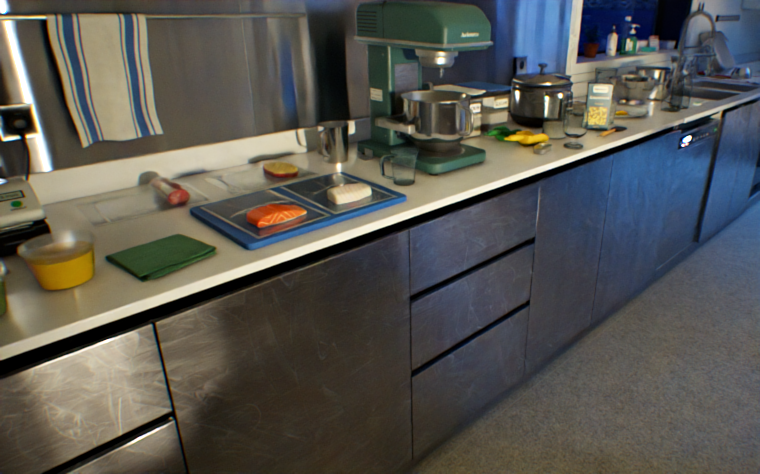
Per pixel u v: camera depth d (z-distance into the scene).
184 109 1.549
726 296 2.853
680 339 2.480
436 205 1.442
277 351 1.200
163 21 1.448
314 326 1.258
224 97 1.623
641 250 2.634
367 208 1.342
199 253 1.096
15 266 1.055
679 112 2.685
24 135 1.269
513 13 2.472
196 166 1.608
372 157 1.799
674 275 3.062
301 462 1.351
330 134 1.698
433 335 1.602
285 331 1.201
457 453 1.832
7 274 1.023
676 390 2.152
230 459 1.189
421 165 1.647
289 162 1.747
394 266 1.398
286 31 1.707
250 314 1.123
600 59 3.231
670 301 2.794
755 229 3.714
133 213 1.319
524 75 2.293
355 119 1.999
